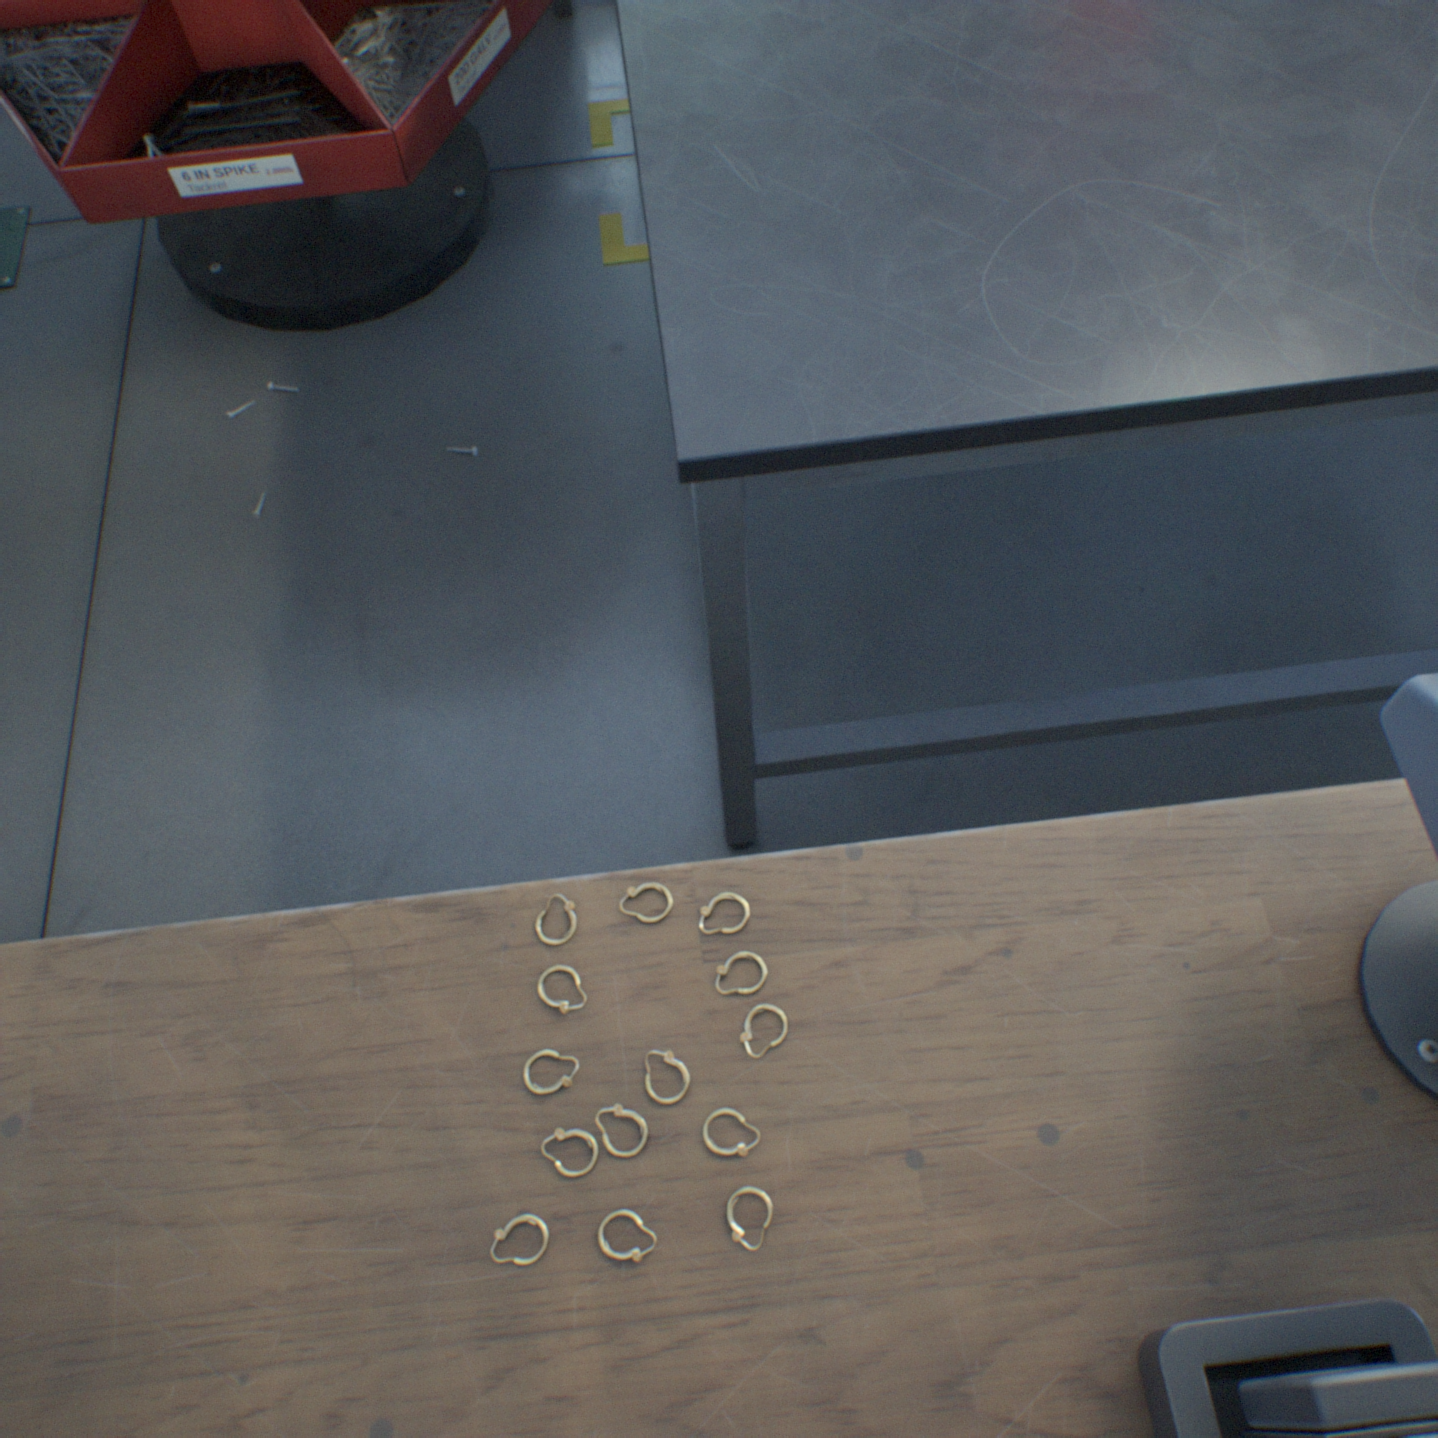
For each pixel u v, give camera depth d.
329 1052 0.474
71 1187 0.456
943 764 1.533
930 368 0.892
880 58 1.049
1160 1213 0.434
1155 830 0.498
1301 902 0.481
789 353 0.905
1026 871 0.493
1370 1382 0.324
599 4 2.250
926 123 1.010
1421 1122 0.443
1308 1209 0.432
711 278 0.943
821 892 0.493
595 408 1.820
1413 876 0.484
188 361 1.903
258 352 1.904
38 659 1.670
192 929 0.499
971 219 0.958
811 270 0.942
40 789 1.581
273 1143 0.460
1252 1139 0.443
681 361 0.907
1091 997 0.469
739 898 0.492
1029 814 1.498
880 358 0.899
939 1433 0.407
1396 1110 0.445
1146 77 1.022
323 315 1.892
